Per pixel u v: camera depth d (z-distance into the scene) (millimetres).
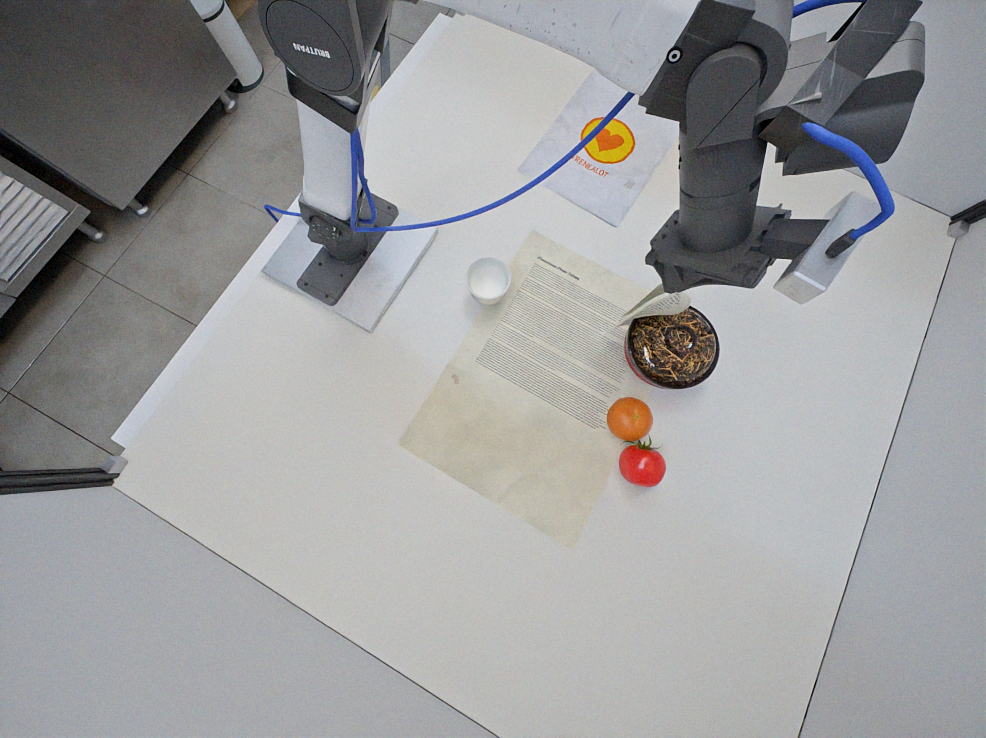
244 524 524
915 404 557
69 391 1324
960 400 504
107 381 1333
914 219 643
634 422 510
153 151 1315
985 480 436
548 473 544
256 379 568
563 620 503
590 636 500
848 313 604
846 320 602
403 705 438
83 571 376
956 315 568
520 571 516
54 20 980
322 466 542
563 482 541
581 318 596
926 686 395
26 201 1171
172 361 575
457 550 520
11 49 940
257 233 1466
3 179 1106
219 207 1488
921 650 413
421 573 513
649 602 510
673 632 502
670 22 187
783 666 495
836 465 552
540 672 490
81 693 277
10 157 1518
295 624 468
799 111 215
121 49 1120
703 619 506
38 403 1313
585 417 562
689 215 309
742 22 179
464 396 566
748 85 199
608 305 601
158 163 1346
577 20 203
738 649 499
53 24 981
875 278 618
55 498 450
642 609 508
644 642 499
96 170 1199
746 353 587
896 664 426
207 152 1542
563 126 667
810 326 599
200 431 550
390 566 515
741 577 518
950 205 631
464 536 524
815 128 215
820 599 513
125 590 381
